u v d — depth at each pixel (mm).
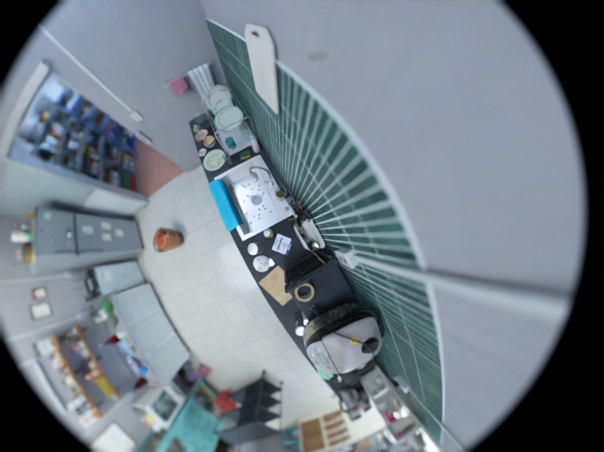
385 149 197
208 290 1810
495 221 67
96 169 1191
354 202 363
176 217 1992
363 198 316
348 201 393
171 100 963
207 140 1196
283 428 1195
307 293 664
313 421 1150
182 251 1904
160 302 1747
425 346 218
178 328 1675
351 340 396
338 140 292
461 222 113
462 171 94
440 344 162
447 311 153
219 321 1726
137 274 1688
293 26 166
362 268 500
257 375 1542
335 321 492
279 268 1052
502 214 58
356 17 83
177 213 2002
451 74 54
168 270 1849
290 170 807
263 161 1198
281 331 1707
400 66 94
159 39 442
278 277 1041
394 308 355
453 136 88
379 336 411
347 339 401
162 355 1121
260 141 1200
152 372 827
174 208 2016
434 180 137
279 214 1334
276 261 1066
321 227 799
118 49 313
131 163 2026
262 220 1327
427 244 185
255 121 954
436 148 115
